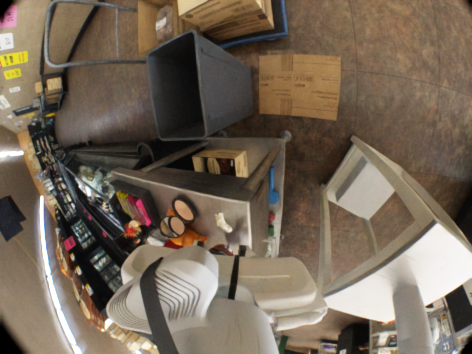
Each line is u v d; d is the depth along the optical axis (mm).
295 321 89
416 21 327
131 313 55
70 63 418
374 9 431
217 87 570
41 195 6677
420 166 668
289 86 872
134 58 1254
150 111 1457
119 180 494
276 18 571
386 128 715
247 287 111
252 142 913
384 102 663
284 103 932
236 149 965
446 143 513
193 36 429
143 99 1433
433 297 180
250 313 74
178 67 659
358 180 707
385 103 662
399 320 171
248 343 51
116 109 1736
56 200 7506
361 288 282
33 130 4826
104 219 1465
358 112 764
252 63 901
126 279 90
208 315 65
